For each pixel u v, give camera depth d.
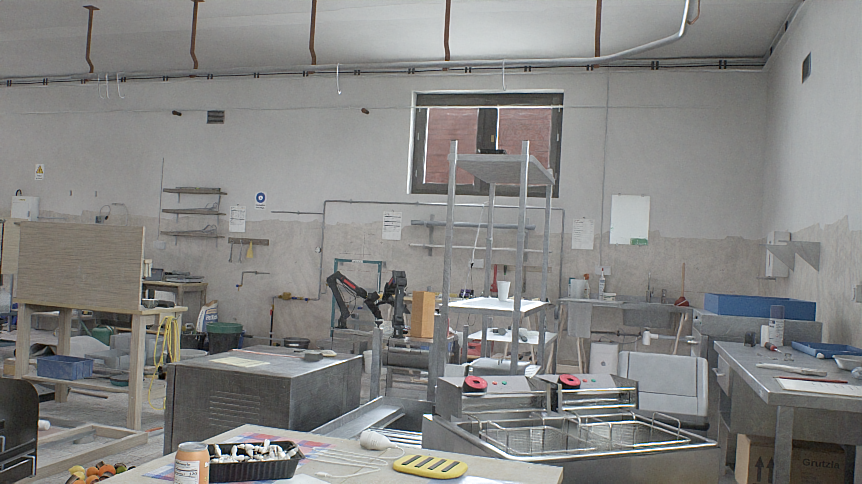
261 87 7.938
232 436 1.642
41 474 3.323
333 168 7.656
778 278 5.529
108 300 4.342
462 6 5.637
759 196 6.440
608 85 6.826
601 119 6.867
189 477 1.060
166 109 8.293
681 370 2.730
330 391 2.993
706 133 6.588
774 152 5.961
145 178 8.347
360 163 7.569
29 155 8.871
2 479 1.914
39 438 3.794
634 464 1.827
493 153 3.502
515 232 7.072
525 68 7.046
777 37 5.801
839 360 2.588
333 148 7.663
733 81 6.532
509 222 7.094
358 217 7.557
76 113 8.675
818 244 4.299
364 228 7.531
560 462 1.734
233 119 8.028
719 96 6.563
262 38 6.795
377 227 7.490
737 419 2.939
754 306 3.712
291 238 7.772
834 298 3.923
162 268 7.913
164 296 7.546
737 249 6.479
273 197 7.852
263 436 1.656
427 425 2.145
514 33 6.244
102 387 4.368
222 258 8.012
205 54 7.465
